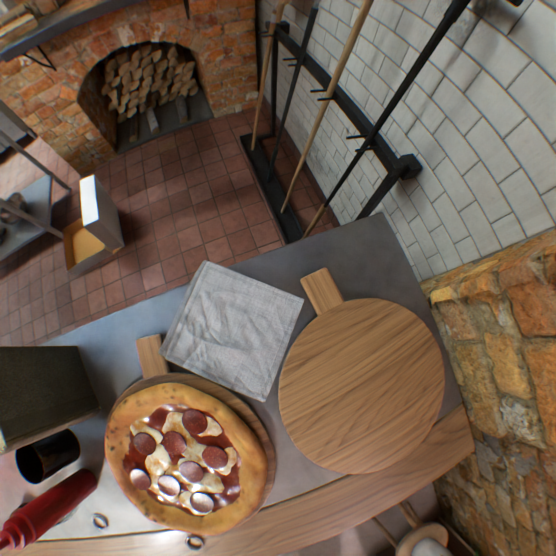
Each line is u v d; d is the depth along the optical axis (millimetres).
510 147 341
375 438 340
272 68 1087
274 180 1518
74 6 547
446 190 570
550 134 253
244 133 1665
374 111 697
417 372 370
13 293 1271
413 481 329
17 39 487
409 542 672
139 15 758
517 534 459
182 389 333
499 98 311
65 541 250
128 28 793
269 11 925
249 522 303
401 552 657
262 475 304
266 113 1733
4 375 191
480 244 520
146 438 315
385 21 442
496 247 471
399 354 377
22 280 1300
